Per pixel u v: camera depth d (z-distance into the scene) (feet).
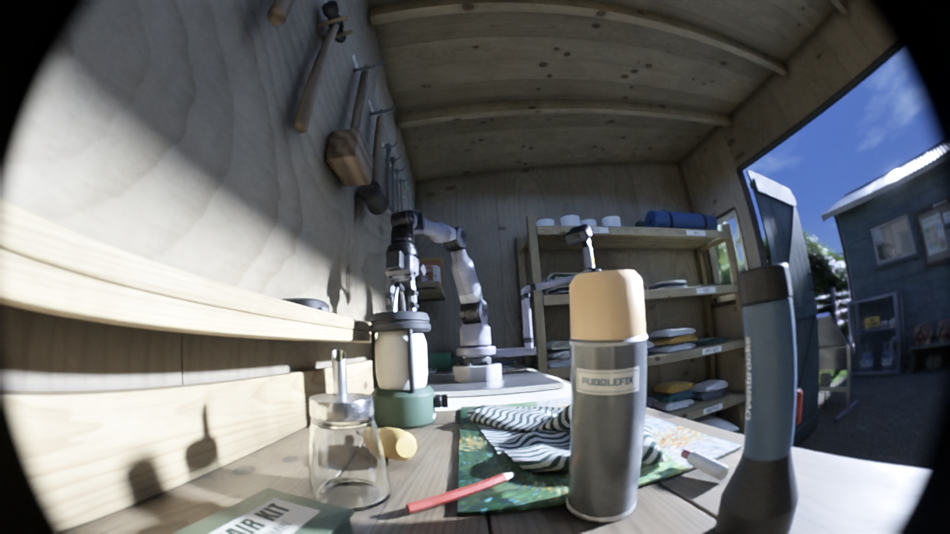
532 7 2.568
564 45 3.390
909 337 3.634
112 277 0.266
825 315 4.721
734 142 4.936
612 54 3.536
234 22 0.687
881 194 4.851
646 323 6.304
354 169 1.943
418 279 5.873
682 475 0.660
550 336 6.168
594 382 0.579
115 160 0.378
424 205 6.549
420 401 1.528
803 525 0.246
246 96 0.916
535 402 1.965
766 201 4.906
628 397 0.555
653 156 6.738
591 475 0.563
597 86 4.263
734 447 0.693
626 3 2.592
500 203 6.632
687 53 3.324
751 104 4.130
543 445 1.002
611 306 0.575
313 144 1.629
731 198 5.379
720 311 6.012
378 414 1.498
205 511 0.441
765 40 2.571
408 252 2.080
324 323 1.185
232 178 0.926
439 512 0.658
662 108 4.688
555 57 3.618
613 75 3.992
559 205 6.692
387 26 2.749
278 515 0.432
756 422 0.356
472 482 0.816
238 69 0.815
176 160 0.617
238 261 0.999
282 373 1.308
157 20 0.339
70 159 0.230
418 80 3.764
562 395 2.173
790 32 2.171
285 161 1.327
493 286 6.299
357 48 2.171
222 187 0.872
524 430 1.278
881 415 2.780
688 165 6.731
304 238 1.591
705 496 0.515
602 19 2.901
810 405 4.299
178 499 0.436
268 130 1.132
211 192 0.813
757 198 4.817
